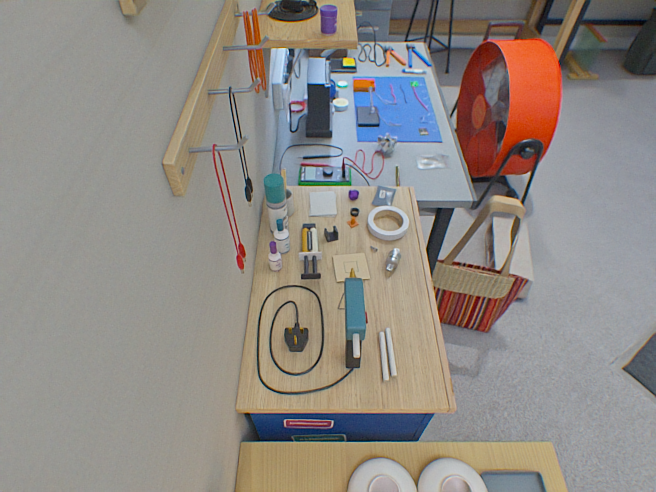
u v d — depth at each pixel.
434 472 0.713
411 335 0.844
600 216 2.261
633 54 3.186
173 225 0.443
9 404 0.213
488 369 1.703
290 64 1.397
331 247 0.989
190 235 0.499
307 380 0.783
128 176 0.341
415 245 0.995
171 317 0.438
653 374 1.684
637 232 2.189
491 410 1.598
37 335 0.234
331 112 1.421
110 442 0.314
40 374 0.236
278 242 0.940
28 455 0.227
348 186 1.125
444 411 0.761
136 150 0.356
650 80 3.184
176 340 0.453
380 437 0.919
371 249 0.986
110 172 0.313
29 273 0.227
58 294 0.252
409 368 0.800
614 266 2.045
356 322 0.715
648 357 1.731
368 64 1.696
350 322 0.715
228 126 0.693
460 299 1.703
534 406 1.609
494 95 2.160
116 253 0.322
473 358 1.733
